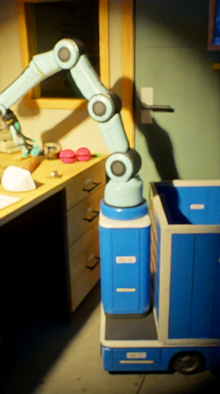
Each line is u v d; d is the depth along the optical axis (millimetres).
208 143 1956
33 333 1901
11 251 1968
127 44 1958
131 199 1578
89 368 1679
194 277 1456
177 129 1997
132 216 1581
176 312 1505
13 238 1936
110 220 1594
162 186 1913
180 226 1402
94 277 2165
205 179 2017
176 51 1886
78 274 1969
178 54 1887
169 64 1917
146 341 1567
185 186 1912
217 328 1526
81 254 1976
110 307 1683
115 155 1549
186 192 1922
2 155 2159
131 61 1975
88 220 1951
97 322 1970
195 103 1923
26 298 2024
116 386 1584
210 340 1540
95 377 1631
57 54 1523
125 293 1655
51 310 1979
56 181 1681
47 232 1839
